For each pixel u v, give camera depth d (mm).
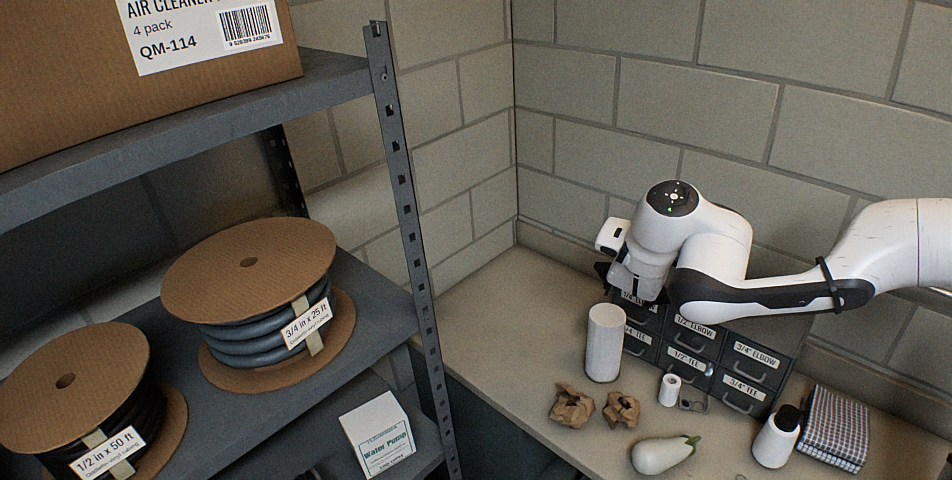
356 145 1159
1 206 359
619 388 1227
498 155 1565
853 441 964
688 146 1197
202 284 686
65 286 788
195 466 597
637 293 899
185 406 677
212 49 497
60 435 486
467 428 1510
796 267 1131
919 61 782
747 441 1069
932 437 1004
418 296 805
